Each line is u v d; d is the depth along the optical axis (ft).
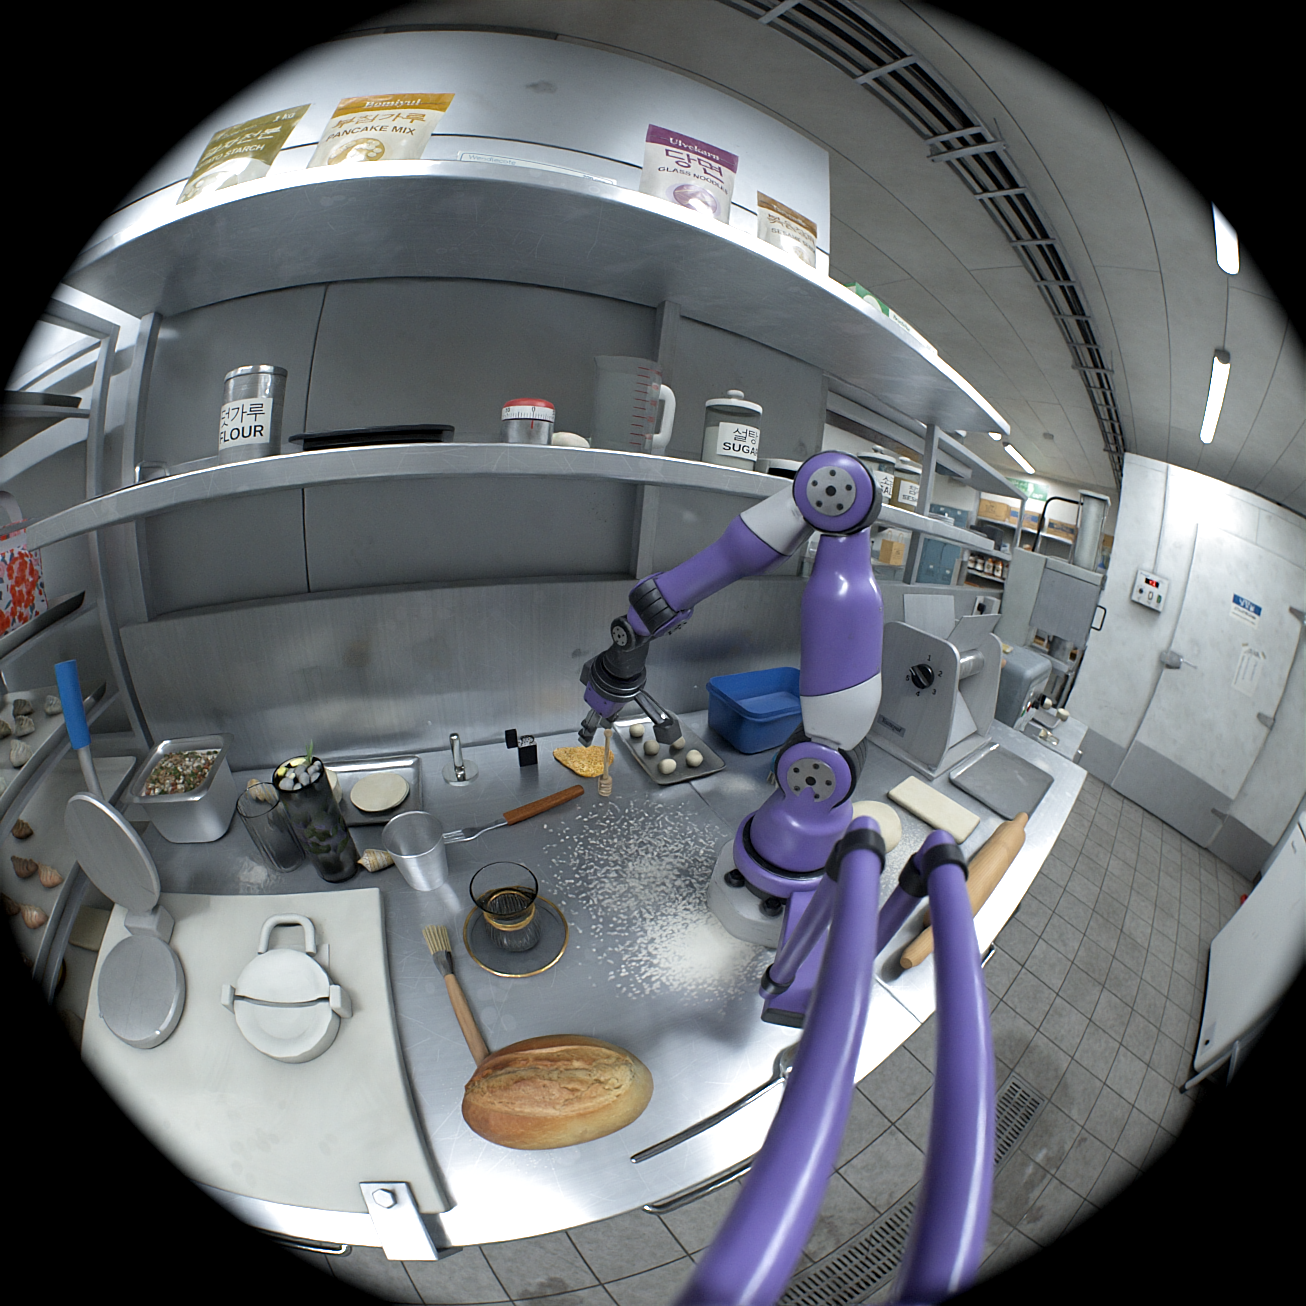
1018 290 3.173
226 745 1.249
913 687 2.402
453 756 1.879
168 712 1.205
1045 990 2.541
